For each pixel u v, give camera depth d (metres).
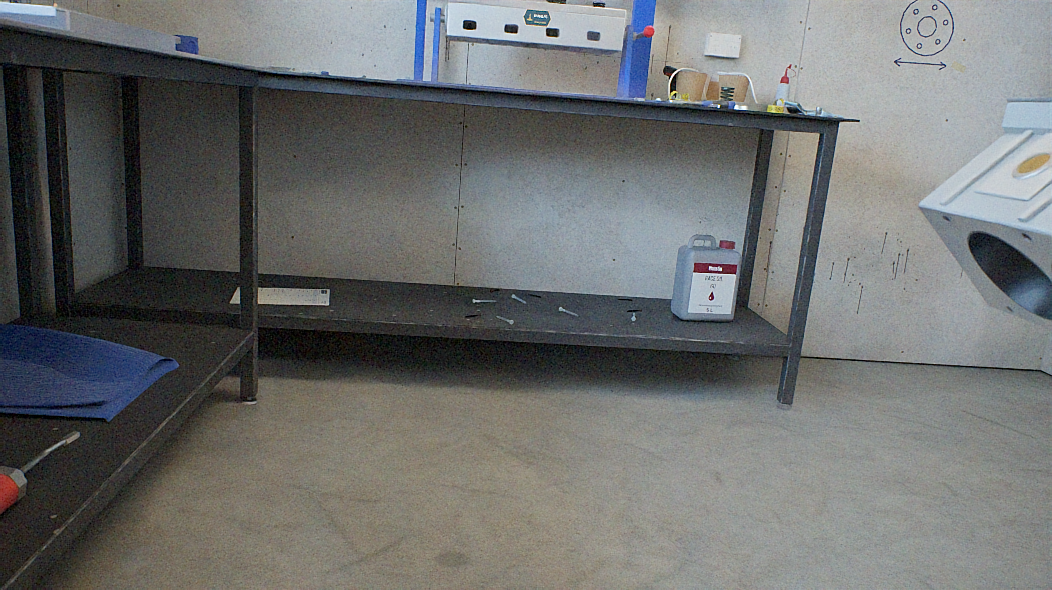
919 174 2.962
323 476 1.827
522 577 1.494
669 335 2.451
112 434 1.456
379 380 2.482
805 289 2.422
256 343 2.191
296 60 2.719
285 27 2.692
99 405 1.555
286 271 2.889
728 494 1.902
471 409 2.305
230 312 2.323
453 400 2.364
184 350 1.948
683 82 2.565
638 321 2.591
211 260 2.861
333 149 2.798
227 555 1.487
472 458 1.984
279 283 2.709
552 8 2.299
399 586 1.435
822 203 2.362
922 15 2.825
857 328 3.091
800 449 2.209
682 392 2.600
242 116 2.025
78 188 2.477
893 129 2.915
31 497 1.218
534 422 2.247
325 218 2.853
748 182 2.926
